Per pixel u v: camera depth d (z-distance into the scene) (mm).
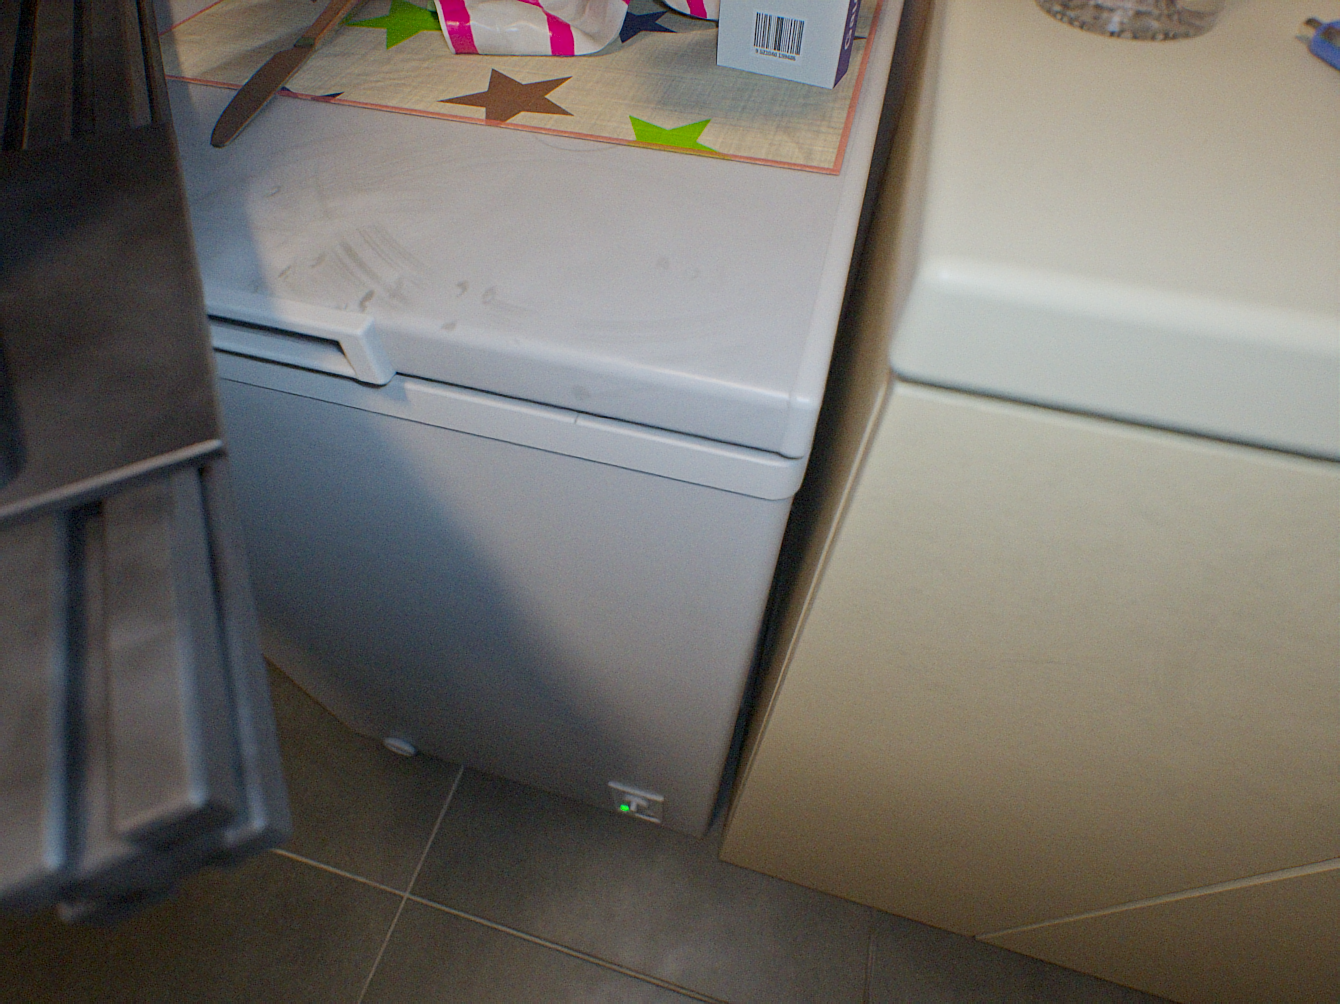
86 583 161
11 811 125
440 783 986
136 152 254
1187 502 199
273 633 705
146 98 321
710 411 261
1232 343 154
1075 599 249
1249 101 208
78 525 169
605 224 309
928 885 655
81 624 155
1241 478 188
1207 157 189
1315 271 158
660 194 324
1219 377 161
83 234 223
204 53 413
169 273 211
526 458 328
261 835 148
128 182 242
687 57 410
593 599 431
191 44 421
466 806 968
